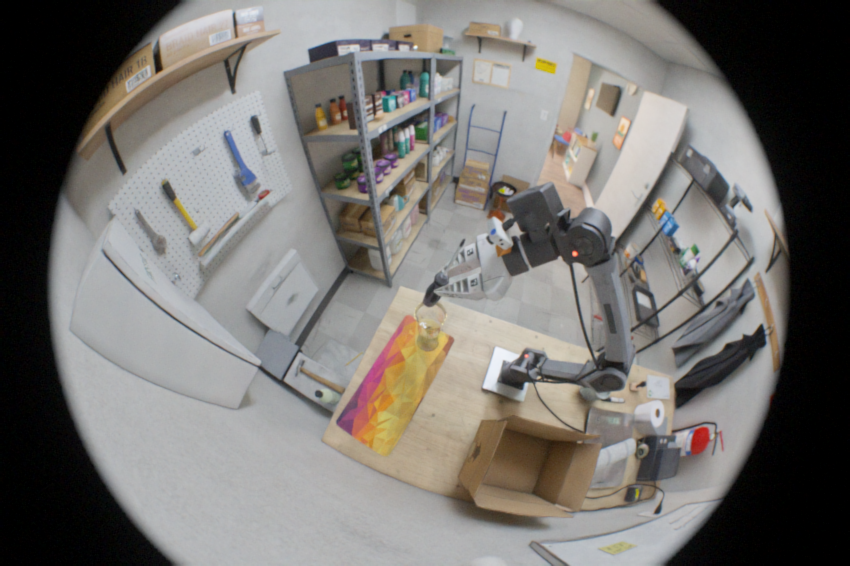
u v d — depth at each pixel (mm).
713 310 472
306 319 1629
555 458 463
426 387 669
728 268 374
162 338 196
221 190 665
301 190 1163
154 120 221
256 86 559
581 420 569
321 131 964
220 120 495
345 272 1989
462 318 806
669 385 556
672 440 350
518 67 1384
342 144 1316
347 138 907
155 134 260
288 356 1133
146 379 155
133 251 180
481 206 2503
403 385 673
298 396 1120
